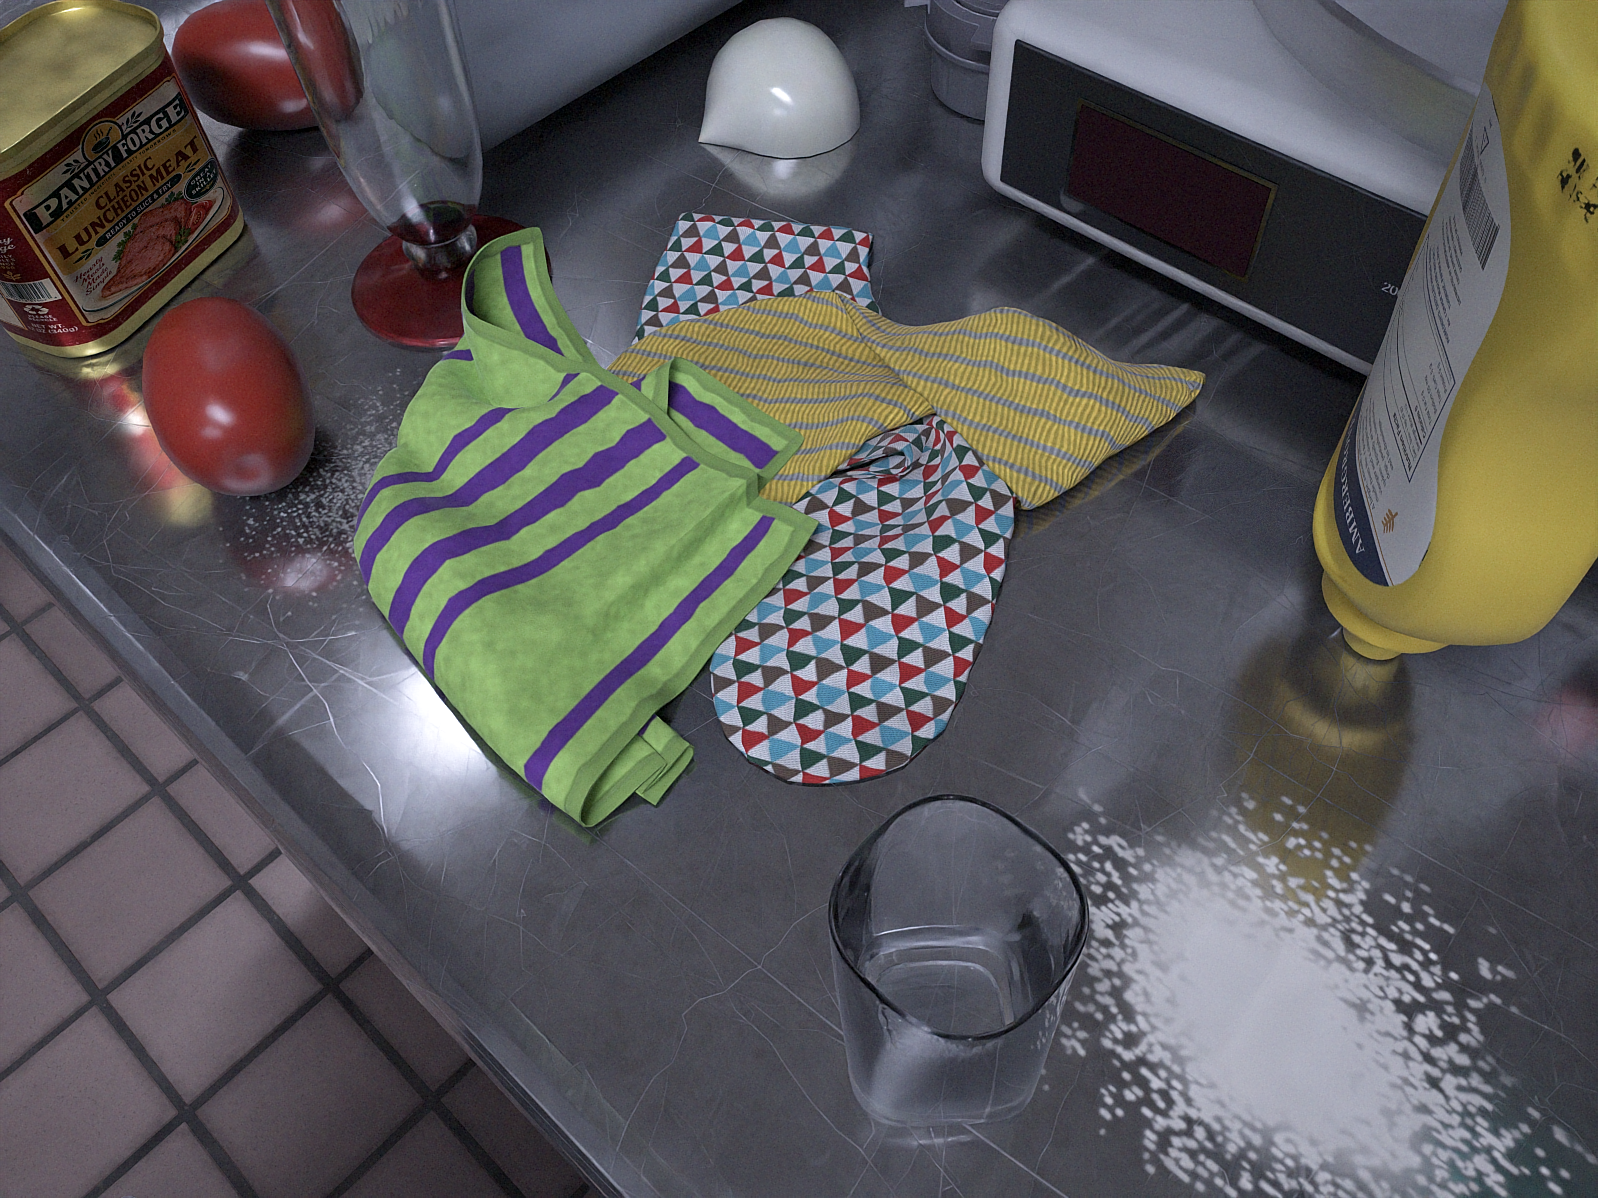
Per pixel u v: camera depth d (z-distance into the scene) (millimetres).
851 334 454
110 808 1351
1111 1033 313
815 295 457
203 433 387
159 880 1300
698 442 425
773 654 376
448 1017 333
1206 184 403
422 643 372
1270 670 373
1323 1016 313
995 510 398
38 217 424
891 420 412
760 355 448
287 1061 1188
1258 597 389
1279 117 381
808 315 457
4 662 1467
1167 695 369
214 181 485
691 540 392
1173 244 427
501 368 433
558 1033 318
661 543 387
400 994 1223
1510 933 325
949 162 523
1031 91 430
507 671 357
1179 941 325
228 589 403
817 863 342
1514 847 339
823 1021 317
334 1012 1214
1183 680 372
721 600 388
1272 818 346
